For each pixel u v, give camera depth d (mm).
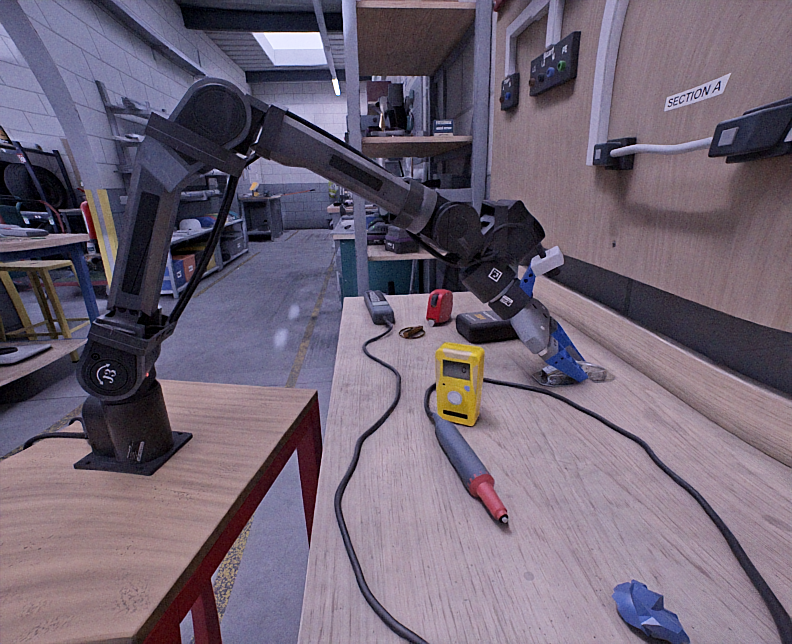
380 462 403
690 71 441
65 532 389
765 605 277
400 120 1678
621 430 436
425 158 2154
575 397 515
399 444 430
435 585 278
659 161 484
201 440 520
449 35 1388
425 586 277
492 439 435
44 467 478
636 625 245
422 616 257
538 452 413
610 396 515
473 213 484
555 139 743
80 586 340
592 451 412
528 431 447
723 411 439
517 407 495
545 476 379
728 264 399
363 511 344
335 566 294
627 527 319
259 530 1390
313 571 290
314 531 325
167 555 355
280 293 4429
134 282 418
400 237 1375
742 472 379
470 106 1437
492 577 282
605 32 551
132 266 413
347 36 1130
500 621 253
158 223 409
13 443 1927
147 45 4838
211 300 4213
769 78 376
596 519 328
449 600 267
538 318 533
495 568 289
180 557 353
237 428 545
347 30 1126
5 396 2358
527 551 302
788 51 369
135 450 461
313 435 635
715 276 414
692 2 451
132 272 414
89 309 2579
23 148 5458
